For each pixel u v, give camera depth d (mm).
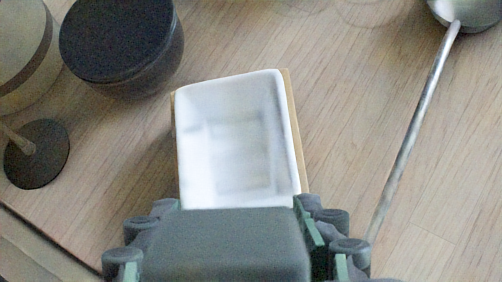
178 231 125
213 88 471
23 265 526
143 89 498
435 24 507
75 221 499
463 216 435
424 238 435
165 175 500
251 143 471
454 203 441
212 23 555
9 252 534
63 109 550
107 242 486
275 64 523
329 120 490
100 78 472
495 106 465
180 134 456
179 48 504
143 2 495
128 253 219
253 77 466
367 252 216
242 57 533
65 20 505
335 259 212
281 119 445
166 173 501
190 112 474
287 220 130
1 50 487
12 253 533
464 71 483
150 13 488
